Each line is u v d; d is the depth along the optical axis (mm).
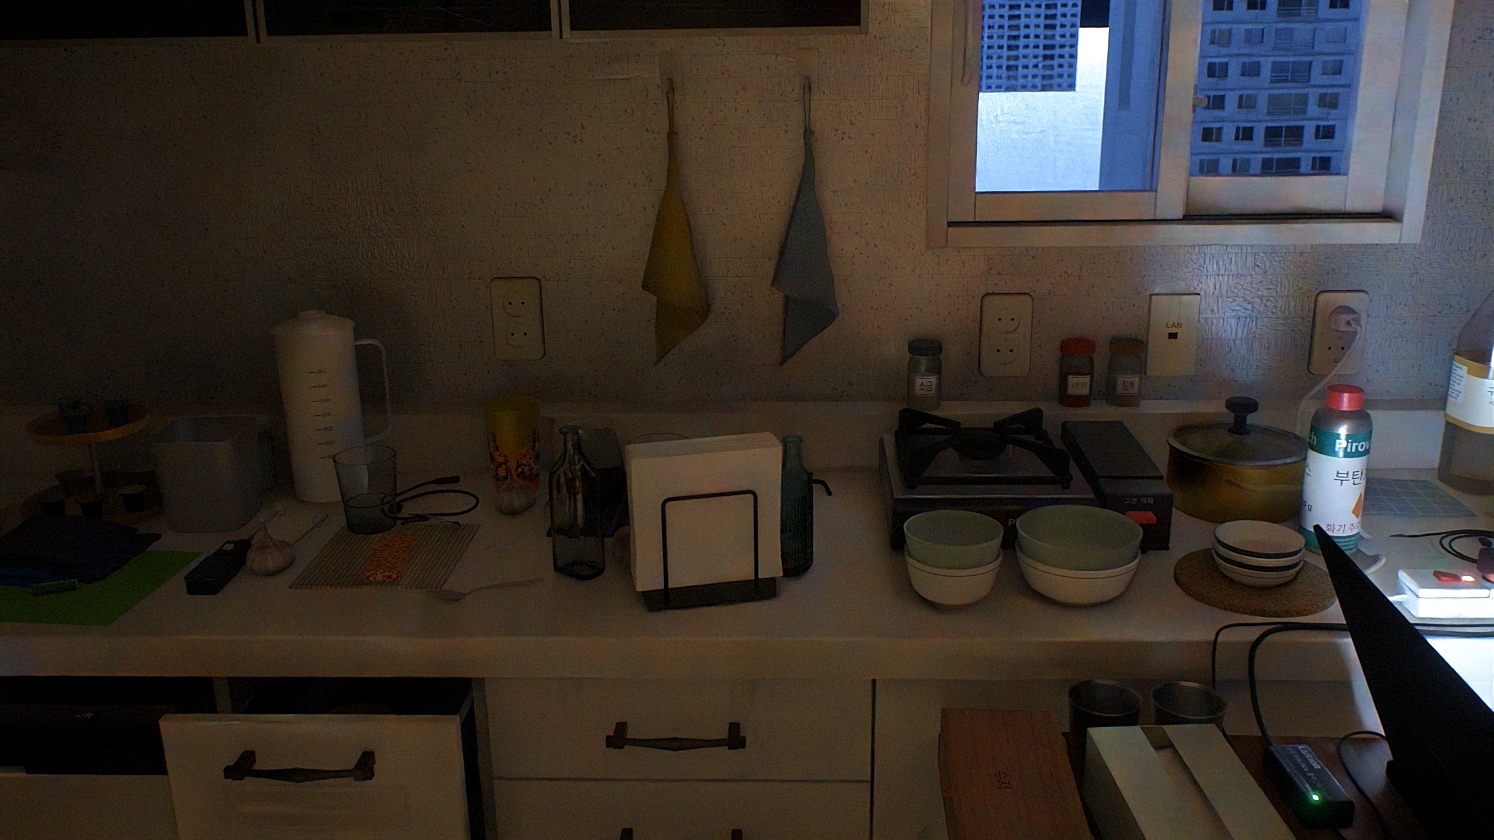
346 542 1677
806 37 1794
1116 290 1884
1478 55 1769
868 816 1499
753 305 1911
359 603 1513
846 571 1576
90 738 1399
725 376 1945
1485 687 1421
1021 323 1894
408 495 1851
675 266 1823
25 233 1919
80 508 1803
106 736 1397
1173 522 1708
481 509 1794
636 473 1428
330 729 1364
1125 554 1425
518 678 1462
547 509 1694
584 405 1949
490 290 1911
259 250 1914
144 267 1928
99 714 1415
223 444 1684
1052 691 1442
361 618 1475
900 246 1877
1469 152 1808
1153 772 1180
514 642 1426
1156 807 1129
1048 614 1456
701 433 1909
